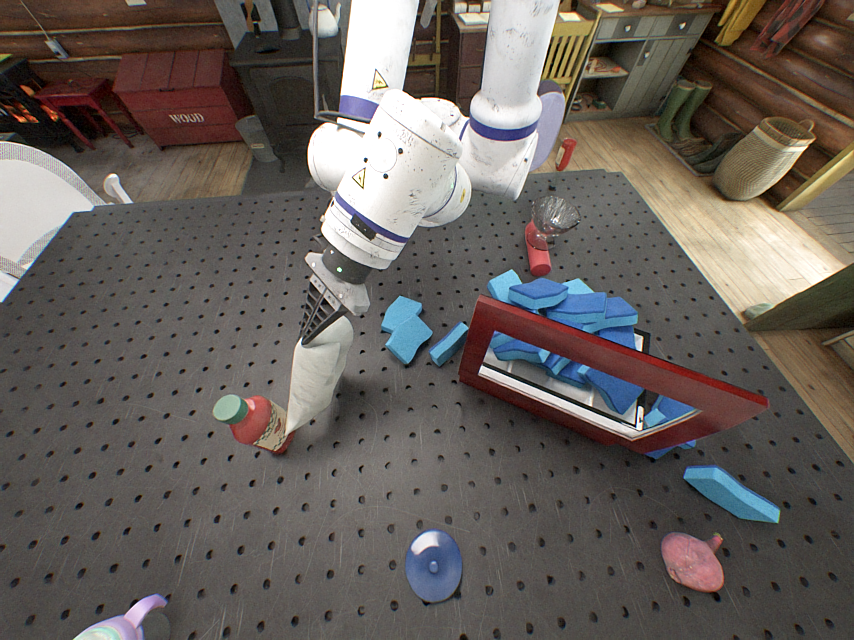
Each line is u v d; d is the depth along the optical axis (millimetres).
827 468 568
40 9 2212
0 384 660
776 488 550
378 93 409
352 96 410
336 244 335
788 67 2107
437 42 2634
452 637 447
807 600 469
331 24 2065
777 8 2157
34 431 608
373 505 537
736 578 483
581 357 362
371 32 381
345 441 595
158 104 2422
